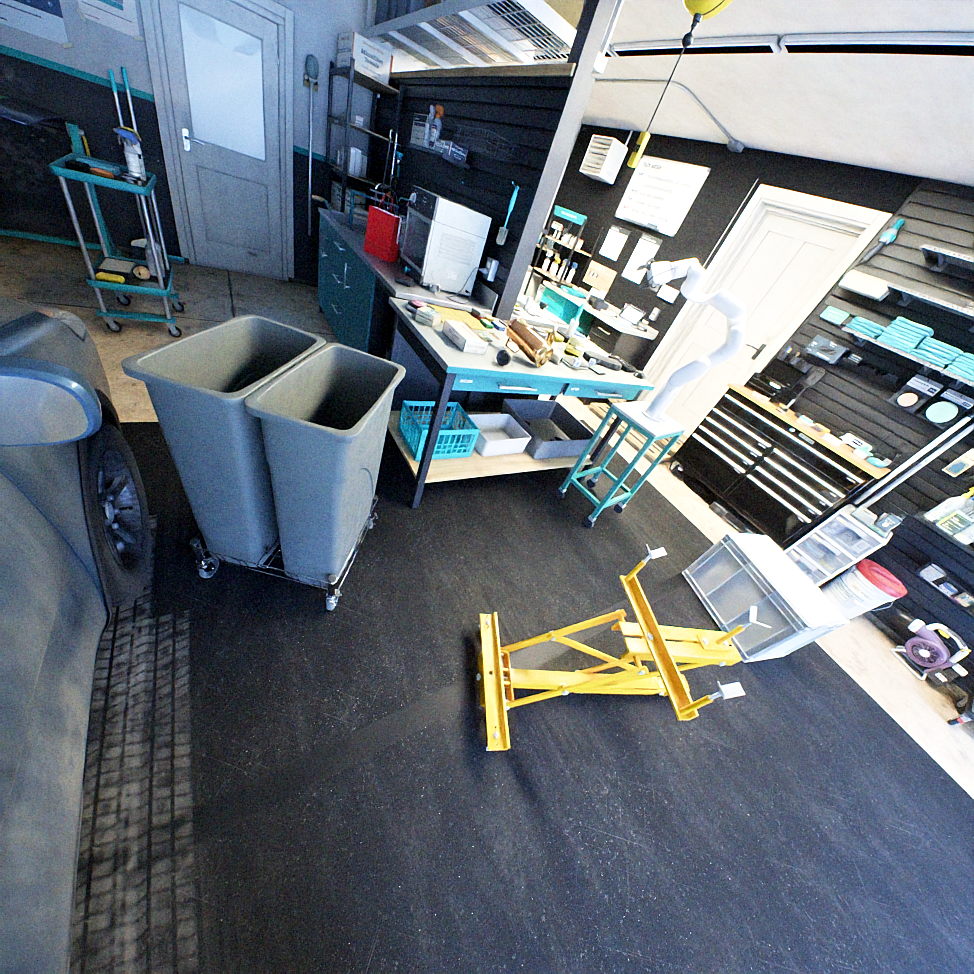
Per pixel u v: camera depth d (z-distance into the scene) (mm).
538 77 1653
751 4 1513
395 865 927
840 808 1448
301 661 1217
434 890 916
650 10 1831
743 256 3173
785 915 1110
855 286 2412
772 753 1542
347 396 1285
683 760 1394
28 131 2436
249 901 801
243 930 767
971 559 2214
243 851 856
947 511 2157
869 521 2360
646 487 3040
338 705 1158
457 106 2213
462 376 1470
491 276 2099
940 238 2153
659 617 1942
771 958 1018
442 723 1219
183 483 1019
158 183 2947
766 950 1029
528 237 1905
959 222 2082
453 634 1477
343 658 1269
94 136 2608
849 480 2353
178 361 907
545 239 4488
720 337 3416
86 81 2418
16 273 2352
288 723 1078
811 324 2745
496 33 1866
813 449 2474
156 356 835
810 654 2124
